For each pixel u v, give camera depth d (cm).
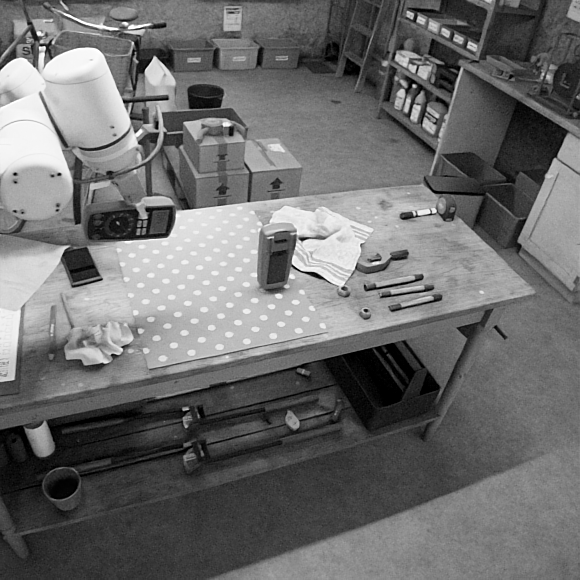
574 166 252.1
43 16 427.8
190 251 143.3
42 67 296.8
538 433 209.3
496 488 188.4
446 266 151.5
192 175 270.1
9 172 66.5
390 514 177.2
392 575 161.2
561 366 240.0
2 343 111.8
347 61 507.2
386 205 173.3
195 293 131.0
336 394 191.6
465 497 184.6
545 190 272.1
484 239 314.7
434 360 234.6
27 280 128.1
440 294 139.3
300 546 165.7
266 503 175.9
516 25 332.9
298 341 122.9
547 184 270.1
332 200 171.8
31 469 155.6
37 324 117.7
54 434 165.9
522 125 348.4
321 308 132.2
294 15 509.5
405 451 197.2
